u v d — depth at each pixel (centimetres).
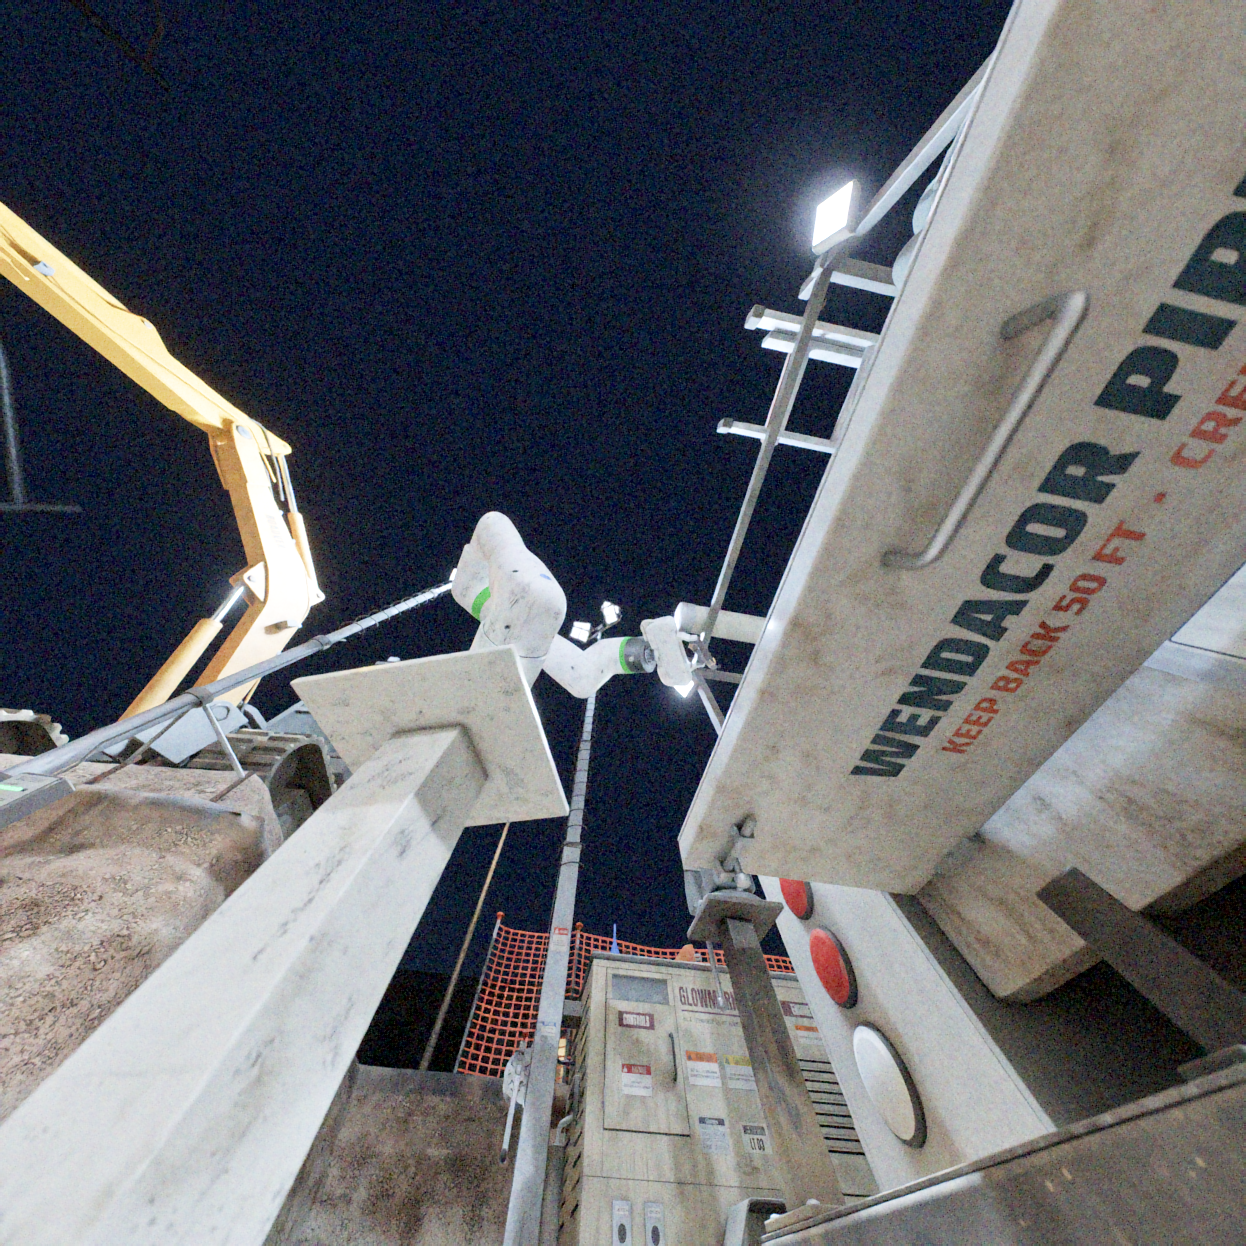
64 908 87.7
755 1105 141.5
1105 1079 36.1
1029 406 21.0
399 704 37.9
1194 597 30.6
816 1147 41.5
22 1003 74.9
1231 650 29.7
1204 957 29.2
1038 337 23.1
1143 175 19.8
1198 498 27.1
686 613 172.5
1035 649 33.1
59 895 89.4
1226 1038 27.1
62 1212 11.9
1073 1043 38.5
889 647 33.4
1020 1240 20.8
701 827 45.5
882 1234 28.2
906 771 40.3
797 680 35.2
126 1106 14.1
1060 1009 41.4
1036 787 40.7
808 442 138.3
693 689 162.2
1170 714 32.3
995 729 37.4
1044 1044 38.0
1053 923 37.5
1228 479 26.5
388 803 28.5
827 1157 41.0
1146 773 33.1
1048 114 19.0
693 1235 113.2
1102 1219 18.1
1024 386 20.9
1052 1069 36.1
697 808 47.2
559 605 49.7
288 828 194.8
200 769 148.8
